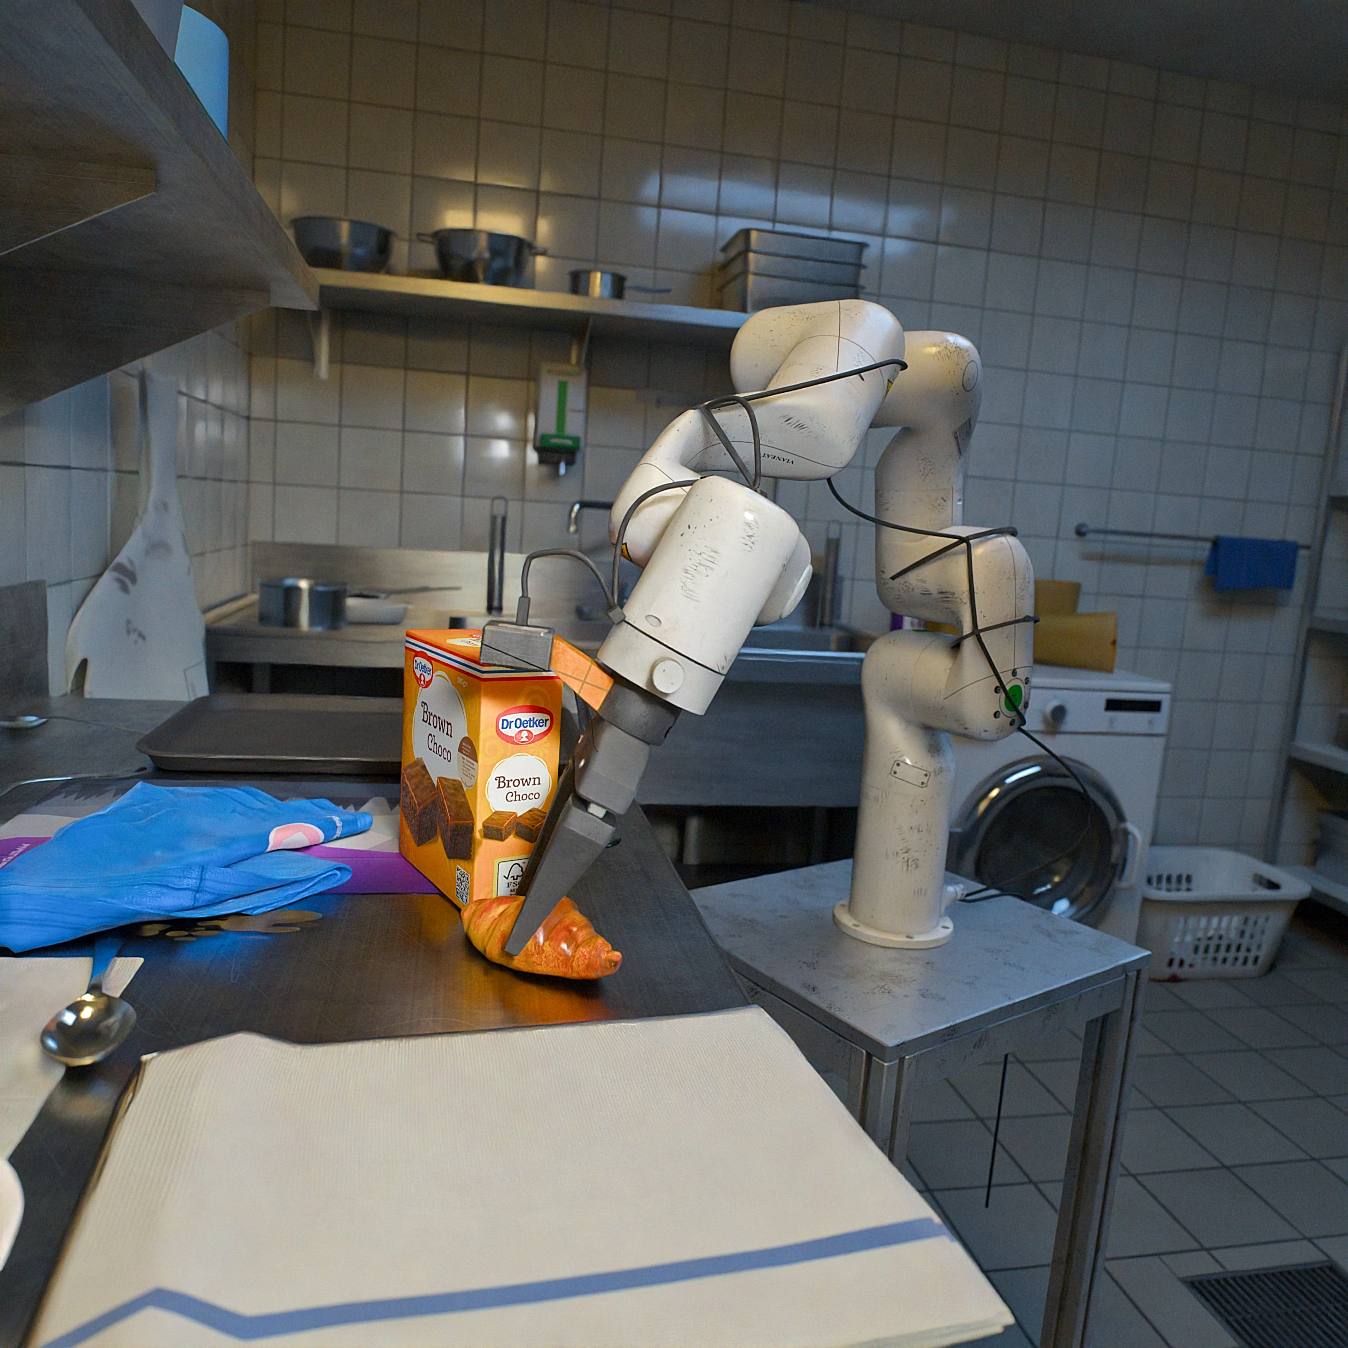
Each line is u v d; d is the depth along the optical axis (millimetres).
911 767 1037
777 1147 465
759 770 2229
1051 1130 2075
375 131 2497
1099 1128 1091
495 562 2618
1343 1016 2676
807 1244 403
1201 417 3041
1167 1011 2648
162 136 657
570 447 2580
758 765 2226
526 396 2661
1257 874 3330
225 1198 396
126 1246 367
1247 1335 1564
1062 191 2853
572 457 2619
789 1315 364
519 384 2653
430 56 2494
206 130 708
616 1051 540
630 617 622
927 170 2771
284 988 596
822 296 2486
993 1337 1520
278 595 2041
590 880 806
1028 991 966
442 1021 572
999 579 940
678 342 2682
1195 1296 1629
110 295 1135
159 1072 490
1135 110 2858
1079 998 1014
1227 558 3010
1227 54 2736
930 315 2836
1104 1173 1098
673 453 706
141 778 992
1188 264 2959
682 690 613
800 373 779
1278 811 3248
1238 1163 1997
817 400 759
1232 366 3035
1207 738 3214
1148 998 2715
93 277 1129
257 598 2581
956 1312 370
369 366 2577
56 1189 412
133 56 551
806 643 2762
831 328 814
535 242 2609
